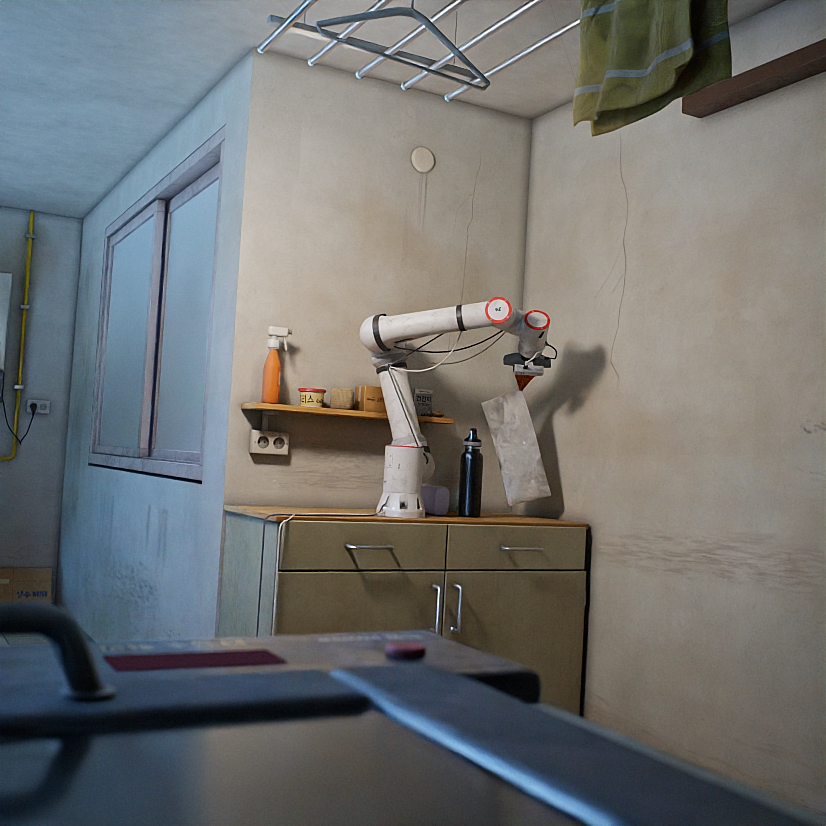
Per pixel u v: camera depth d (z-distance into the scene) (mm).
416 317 2986
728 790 308
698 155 2882
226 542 3048
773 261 2609
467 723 369
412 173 3410
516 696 510
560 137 3491
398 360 3108
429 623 2878
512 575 3019
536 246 3571
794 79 2565
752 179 2694
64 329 5667
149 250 4327
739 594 2627
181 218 4083
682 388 2870
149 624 3745
